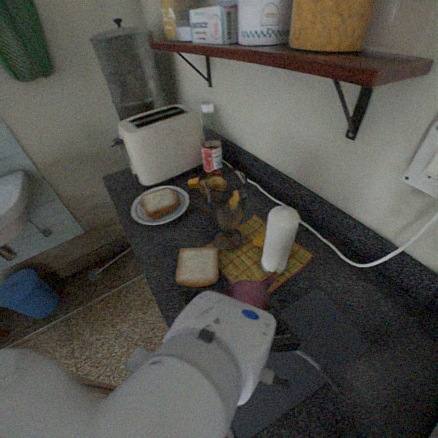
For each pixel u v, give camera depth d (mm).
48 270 1395
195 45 421
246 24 326
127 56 717
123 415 93
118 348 1155
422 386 302
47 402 92
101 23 824
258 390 319
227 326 199
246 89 576
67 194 1180
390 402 294
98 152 1143
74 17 765
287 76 449
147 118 642
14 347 1170
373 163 380
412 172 299
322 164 480
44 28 736
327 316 388
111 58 716
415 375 313
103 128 1085
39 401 92
